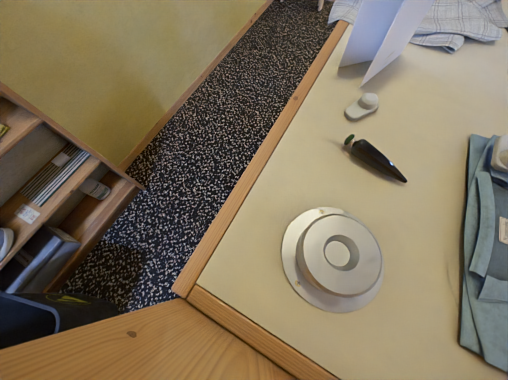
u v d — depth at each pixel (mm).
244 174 268
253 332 199
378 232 231
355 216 240
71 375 73
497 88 305
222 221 244
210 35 1497
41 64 781
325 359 189
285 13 1944
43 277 948
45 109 849
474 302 193
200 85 1616
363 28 289
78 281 1080
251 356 176
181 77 1427
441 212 237
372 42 312
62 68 840
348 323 199
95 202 1147
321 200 250
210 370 123
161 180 1295
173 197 1245
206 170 1308
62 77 853
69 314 736
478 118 286
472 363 182
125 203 1213
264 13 1961
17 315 838
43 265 920
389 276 213
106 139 1140
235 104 1519
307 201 250
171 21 1177
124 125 1200
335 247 207
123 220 1202
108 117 1096
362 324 198
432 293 205
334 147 278
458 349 187
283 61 1679
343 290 182
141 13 1016
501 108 290
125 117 1184
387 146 275
